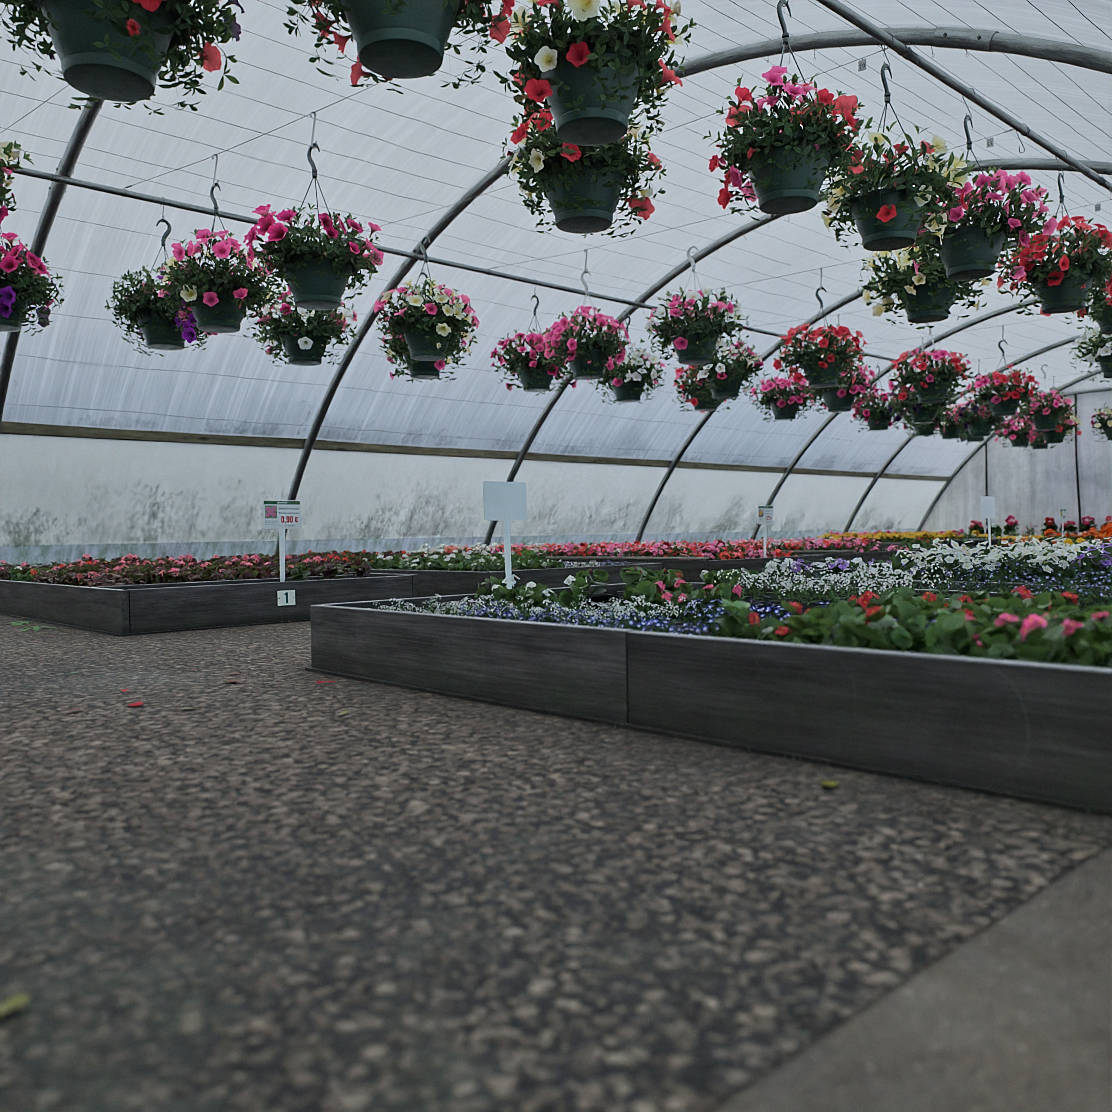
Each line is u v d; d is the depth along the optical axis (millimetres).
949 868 863
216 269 3952
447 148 5070
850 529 12838
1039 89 3921
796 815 1032
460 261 6161
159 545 6720
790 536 11960
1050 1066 547
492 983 658
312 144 3805
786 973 664
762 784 1161
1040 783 1067
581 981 658
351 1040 587
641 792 1136
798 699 1292
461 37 4132
